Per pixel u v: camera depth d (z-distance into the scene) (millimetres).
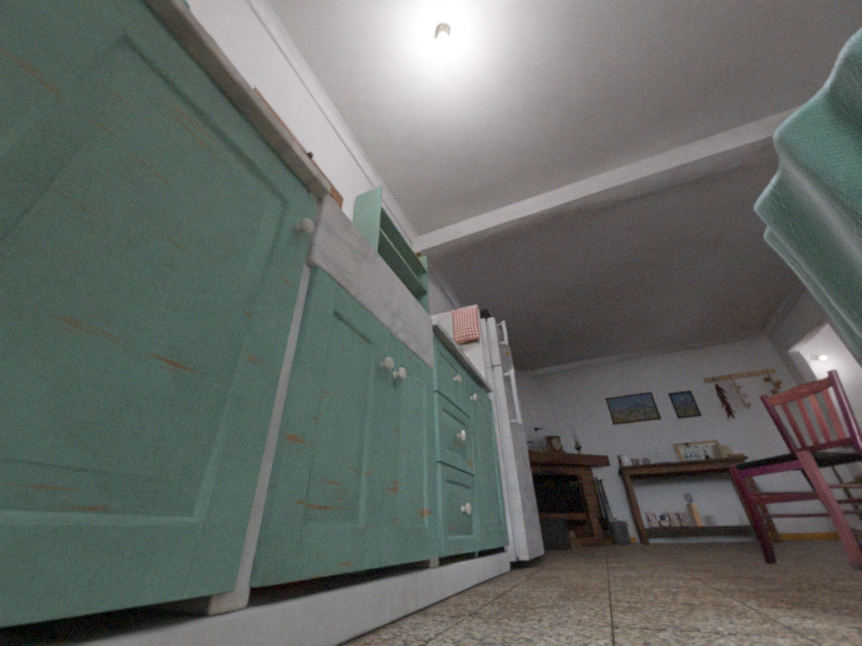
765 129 2305
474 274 3741
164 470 397
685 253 3498
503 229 2977
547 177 2721
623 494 4667
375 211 2159
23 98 353
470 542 1225
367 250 1013
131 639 349
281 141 740
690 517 4278
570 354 5469
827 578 1179
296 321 691
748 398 4595
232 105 664
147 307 421
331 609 600
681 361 5134
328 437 672
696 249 3449
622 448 4924
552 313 4433
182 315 459
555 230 3204
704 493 4330
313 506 598
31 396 311
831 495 1494
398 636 650
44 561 294
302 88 2041
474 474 1446
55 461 316
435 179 2724
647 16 1865
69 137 387
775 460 1706
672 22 1887
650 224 3159
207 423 461
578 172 2687
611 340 5085
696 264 3648
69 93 400
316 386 670
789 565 1582
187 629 396
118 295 395
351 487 697
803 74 2111
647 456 4758
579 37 1946
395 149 2506
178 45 577
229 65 628
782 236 670
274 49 1862
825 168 518
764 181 2773
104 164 412
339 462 682
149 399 400
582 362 5694
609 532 4363
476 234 3027
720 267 3695
